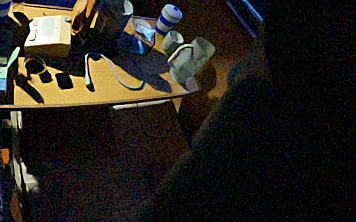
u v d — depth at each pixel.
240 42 0.902
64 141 0.697
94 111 0.844
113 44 0.764
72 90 0.567
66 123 0.748
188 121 1.145
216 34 1.029
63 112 0.775
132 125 0.964
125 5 0.750
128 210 0.671
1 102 0.450
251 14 0.918
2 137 0.970
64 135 0.711
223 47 0.986
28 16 0.678
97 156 0.749
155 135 0.974
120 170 0.785
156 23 0.979
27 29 0.639
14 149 0.764
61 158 0.679
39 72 0.558
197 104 1.101
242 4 0.964
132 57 0.759
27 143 0.646
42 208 0.561
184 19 1.244
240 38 0.903
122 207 0.673
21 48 0.582
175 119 1.095
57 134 0.703
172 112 1.120
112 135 0.821
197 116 1.090
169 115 1.095
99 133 0.787
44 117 0.729
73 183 0.665
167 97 0.696
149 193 0.753
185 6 1.242
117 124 0.935
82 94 0.572
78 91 0.573
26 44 0.563
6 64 0.522
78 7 0.649
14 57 0.480
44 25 0.618
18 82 0.508
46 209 0.564
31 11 0.699
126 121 0.967
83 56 0.667
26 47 0.564
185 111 1.175
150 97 0.659
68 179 0.668
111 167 0.782
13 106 0.454
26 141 0.650
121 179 0.758
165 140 0.974
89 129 0.775
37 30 0.602
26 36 0.620
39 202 0.572
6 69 0.486
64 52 0.608
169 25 0.879
